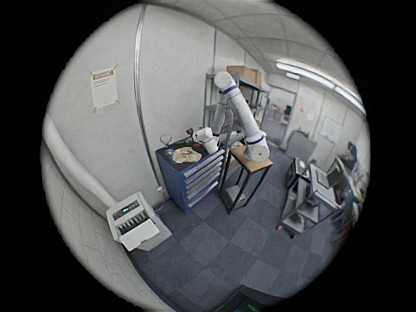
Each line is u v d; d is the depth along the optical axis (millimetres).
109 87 453
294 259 629
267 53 1184
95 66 267
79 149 421
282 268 587
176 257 869
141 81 632
